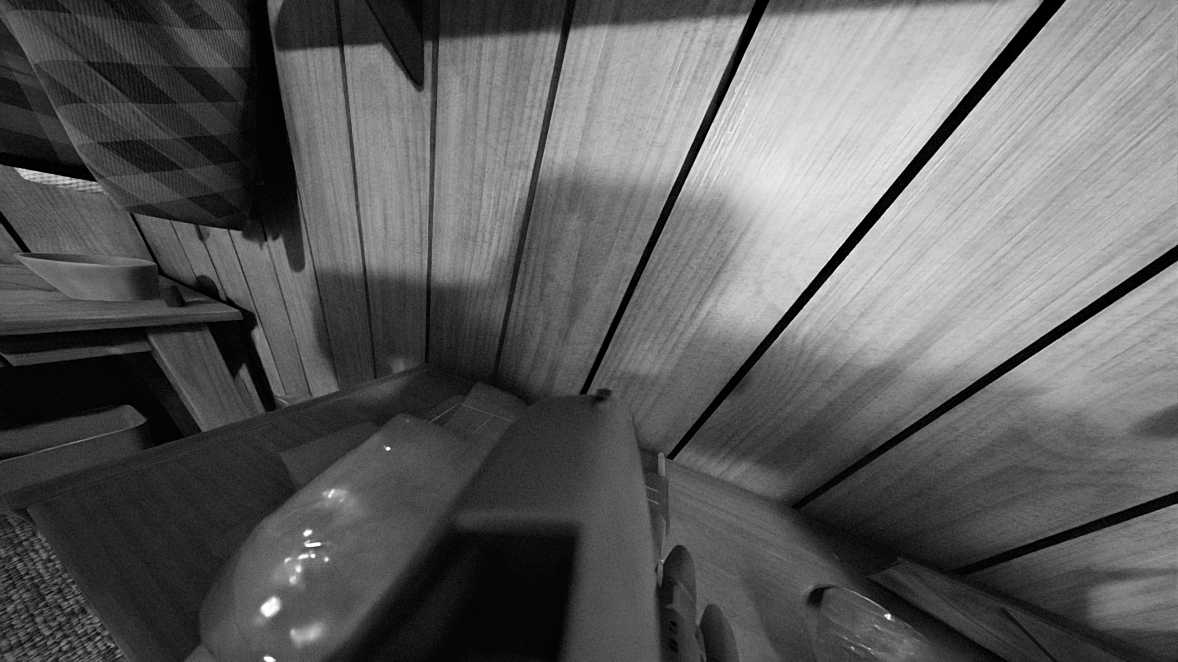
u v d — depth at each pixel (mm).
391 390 272
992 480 170
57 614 404
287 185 327
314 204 320
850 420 188
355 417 223
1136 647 171
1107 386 137
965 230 135
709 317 198
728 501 220
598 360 273
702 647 65
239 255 443
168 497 137
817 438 201
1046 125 115
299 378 548
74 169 244
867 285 157
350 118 256
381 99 232
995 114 119
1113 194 115
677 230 184
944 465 177
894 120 130
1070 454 152
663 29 148
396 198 268
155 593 104
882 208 146
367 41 217
